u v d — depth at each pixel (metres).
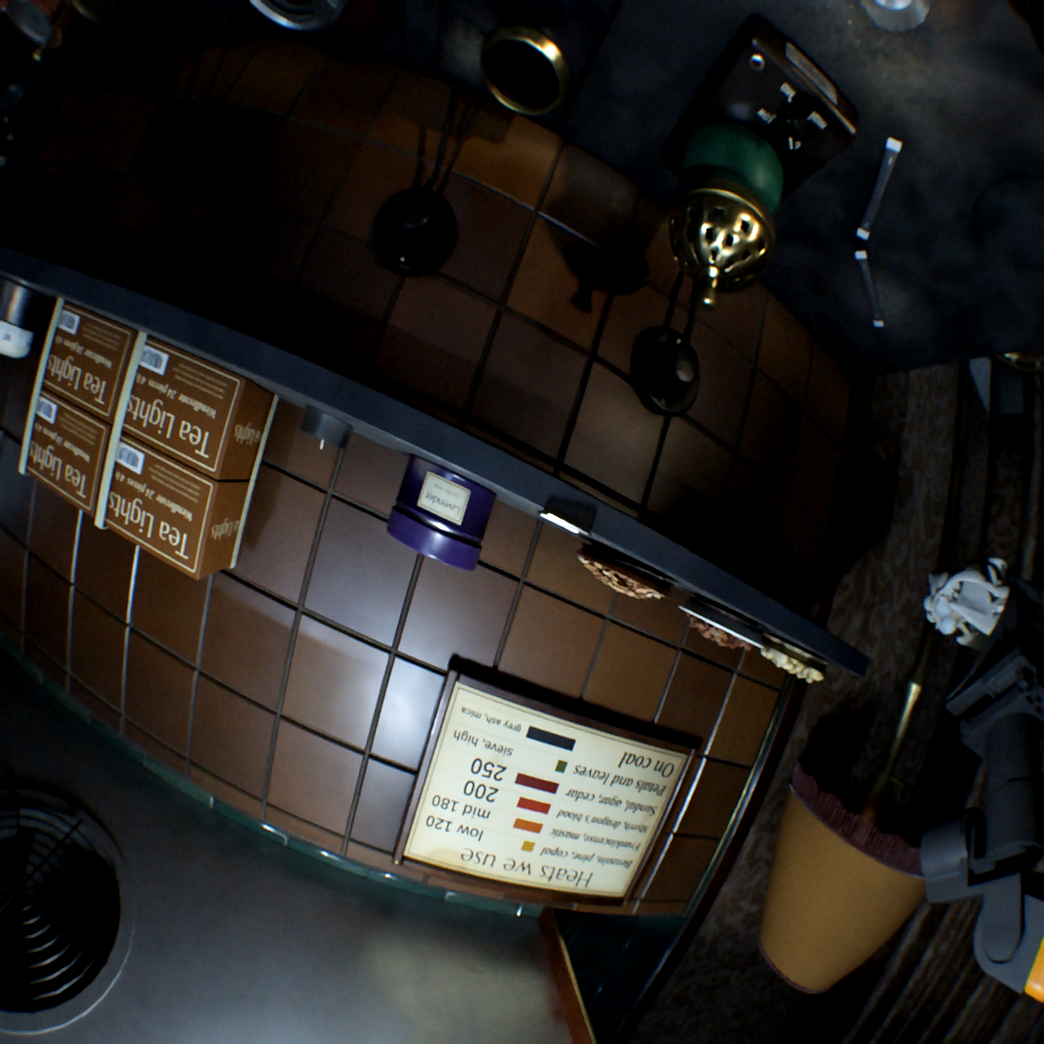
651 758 0.446
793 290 0.415
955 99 0.115
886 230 0.257
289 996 0.245
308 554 0.370
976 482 0.632
